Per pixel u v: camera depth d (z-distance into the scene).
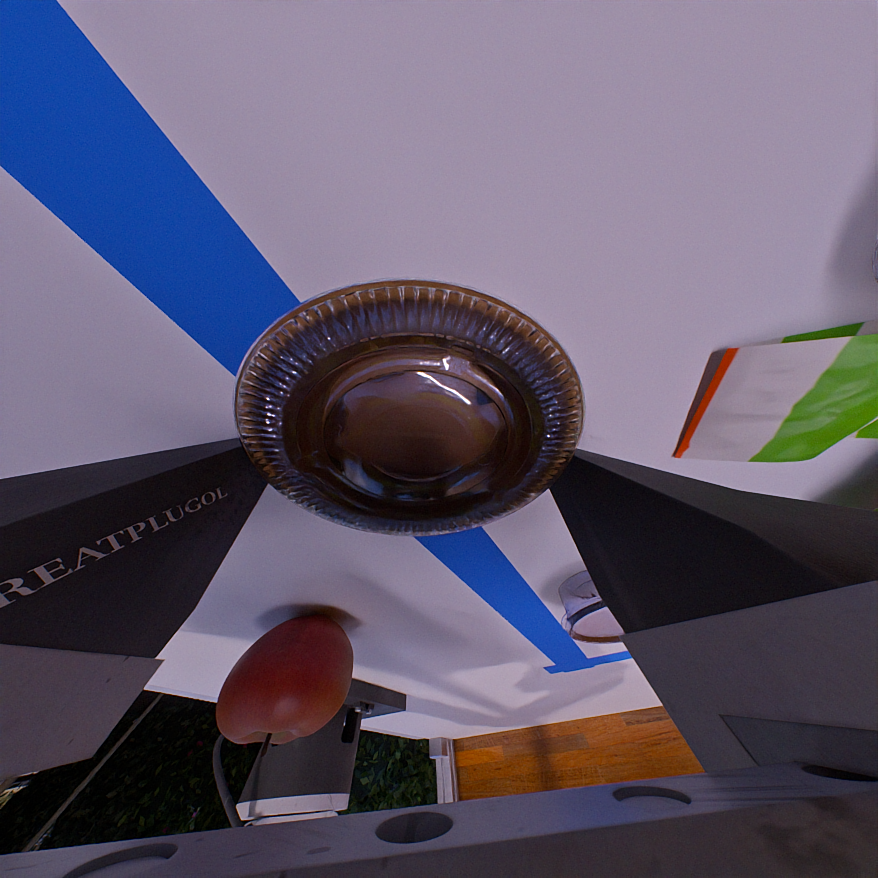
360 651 0.211
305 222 0.060
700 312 0.076
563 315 0.075
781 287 0.074
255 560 0.132
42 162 0.052
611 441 0.102
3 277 0.062
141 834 1.620
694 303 0.075
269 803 0.186
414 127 0.052
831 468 0.120
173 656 0.193
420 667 0.243
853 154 0.059
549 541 0.139
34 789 2.090
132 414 0.083
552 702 0.364
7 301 0.065
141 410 0.083
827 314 0.079
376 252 0.064
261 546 0.126
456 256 0.065
